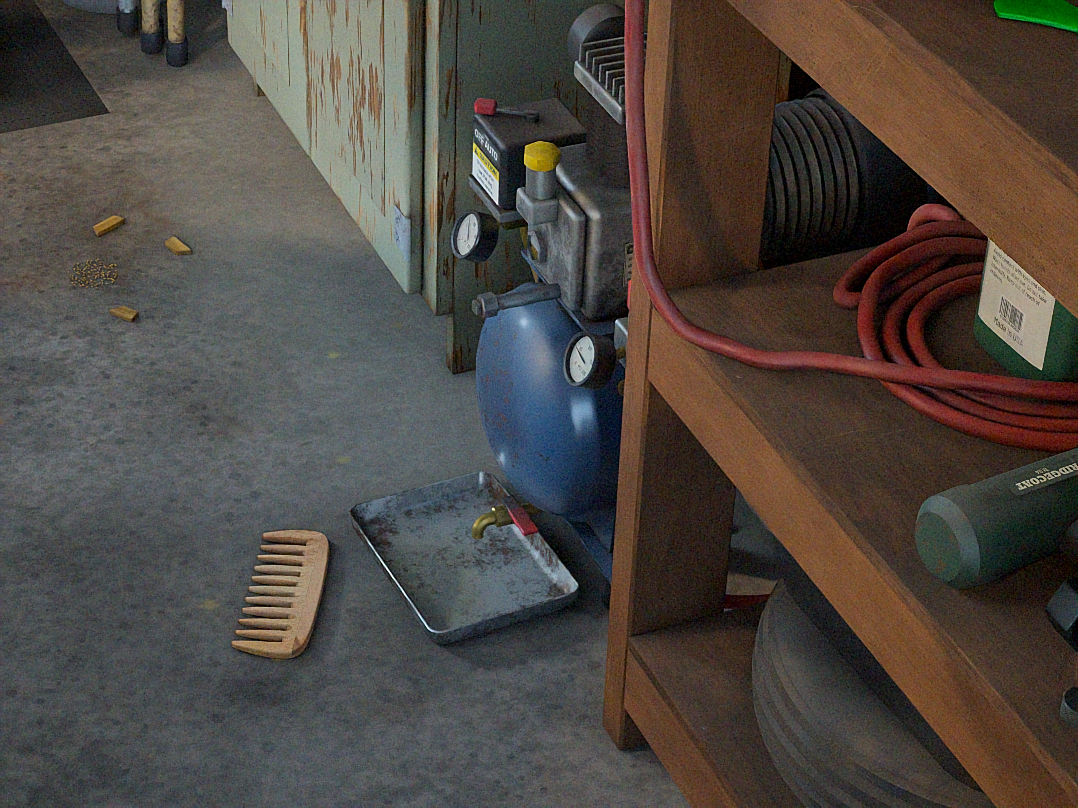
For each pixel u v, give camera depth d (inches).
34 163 108.92
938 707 57.34
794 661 69.16
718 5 63.45
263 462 90.92
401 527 87.78
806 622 70.53
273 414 93.50
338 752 78.13
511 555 86.65
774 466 62.99
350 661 81.80
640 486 72.17
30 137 110.88
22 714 79.12
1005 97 49.86
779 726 69.11
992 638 56.16
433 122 89.53
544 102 84.00
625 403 71.68
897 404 63.90
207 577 85.22
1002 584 57.81
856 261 69.80
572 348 76.95
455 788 76.95
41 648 81.83
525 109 83.53
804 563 62.53
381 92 91.95
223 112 113.46
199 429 92.53
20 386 94.49
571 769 77.84
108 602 83.92
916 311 66.78
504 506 85.37
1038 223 48.97
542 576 85.73
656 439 71.31
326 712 79.68
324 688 80.64
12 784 76.44
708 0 63.23
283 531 86.97
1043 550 57.36
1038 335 63.41
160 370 95.72
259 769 77.35
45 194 106.70
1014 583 57.86
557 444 80.15
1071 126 48.91
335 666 81.57
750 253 68.75
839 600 61.08
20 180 107.63
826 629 69.15
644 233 64.39
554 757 78.27
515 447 81.81
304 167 109.43
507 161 81.67
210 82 115.90
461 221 85.03
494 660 82.09
